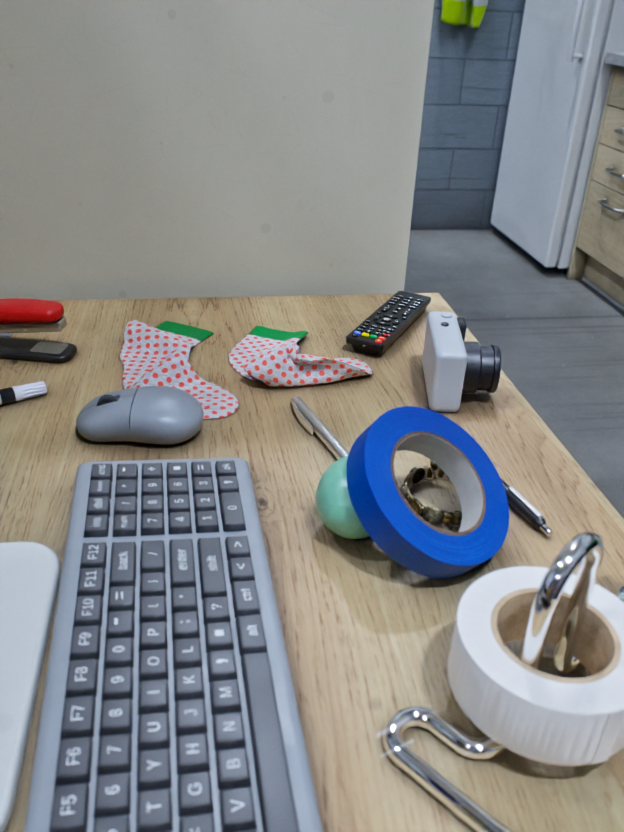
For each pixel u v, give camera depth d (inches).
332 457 25.41
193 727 15.10
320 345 33.23
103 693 15.59
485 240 148.61
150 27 32.44
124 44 32.62
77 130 34.07
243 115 34.83
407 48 34.45
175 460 23.76
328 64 34.28
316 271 39.26
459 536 19.87
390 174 37.27
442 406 28.14
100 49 32.57
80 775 13.97
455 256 138.96
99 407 25.48
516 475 24.89
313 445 26.02
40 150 34.25
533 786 15.16
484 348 28.62
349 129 35.88
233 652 16.84
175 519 20.79
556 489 24.28
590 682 14.67
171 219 36.74
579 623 16.38
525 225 137.06
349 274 39.63
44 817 13.43
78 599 17.83
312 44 33.76
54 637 17.08
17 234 35.98
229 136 35.20
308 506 22.98
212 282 38.69
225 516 21.11
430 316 30.22
